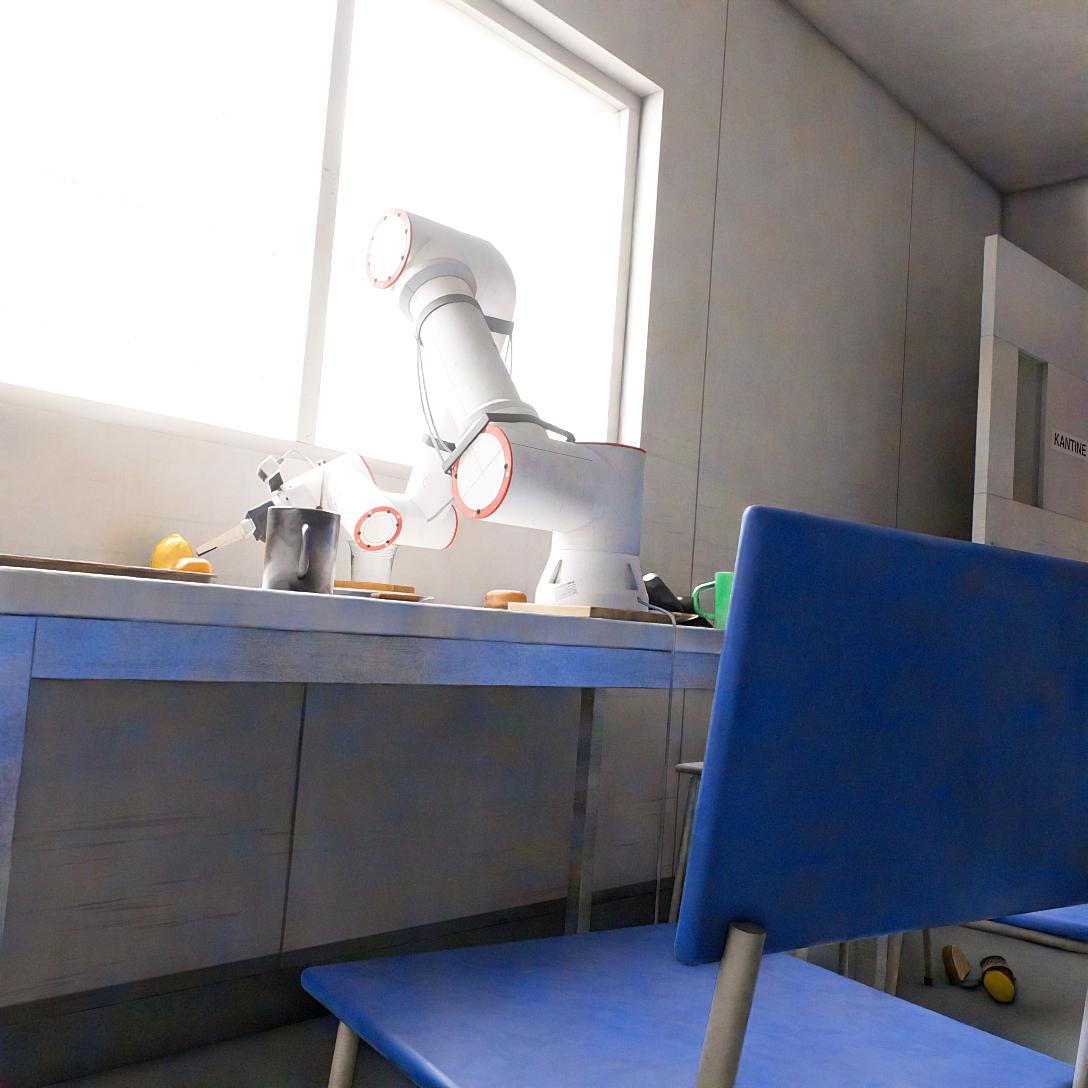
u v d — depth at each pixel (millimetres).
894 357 3608
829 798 539
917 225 3737
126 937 1680
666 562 2691
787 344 3111
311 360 2011
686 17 2754
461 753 2191
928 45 3282
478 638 1124
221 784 1799
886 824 567
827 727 532
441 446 1660
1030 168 4048
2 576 781
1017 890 644
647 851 2635
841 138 3344
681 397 2737
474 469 1298
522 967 869
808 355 3198
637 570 1378
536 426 1317
